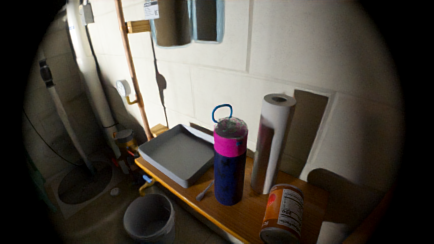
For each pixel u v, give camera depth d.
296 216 0.301
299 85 0.359
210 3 0.390
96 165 1.537
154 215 1.058
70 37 1.146
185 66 0.539
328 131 0.360
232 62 0.430
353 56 0.271
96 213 1.119
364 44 0.251
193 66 0.522
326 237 0.493
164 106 0.725
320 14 0.273
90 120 1.588
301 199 0.338
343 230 0.441
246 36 0.377
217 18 0.399
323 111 0.349
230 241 0.954
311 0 0.271
